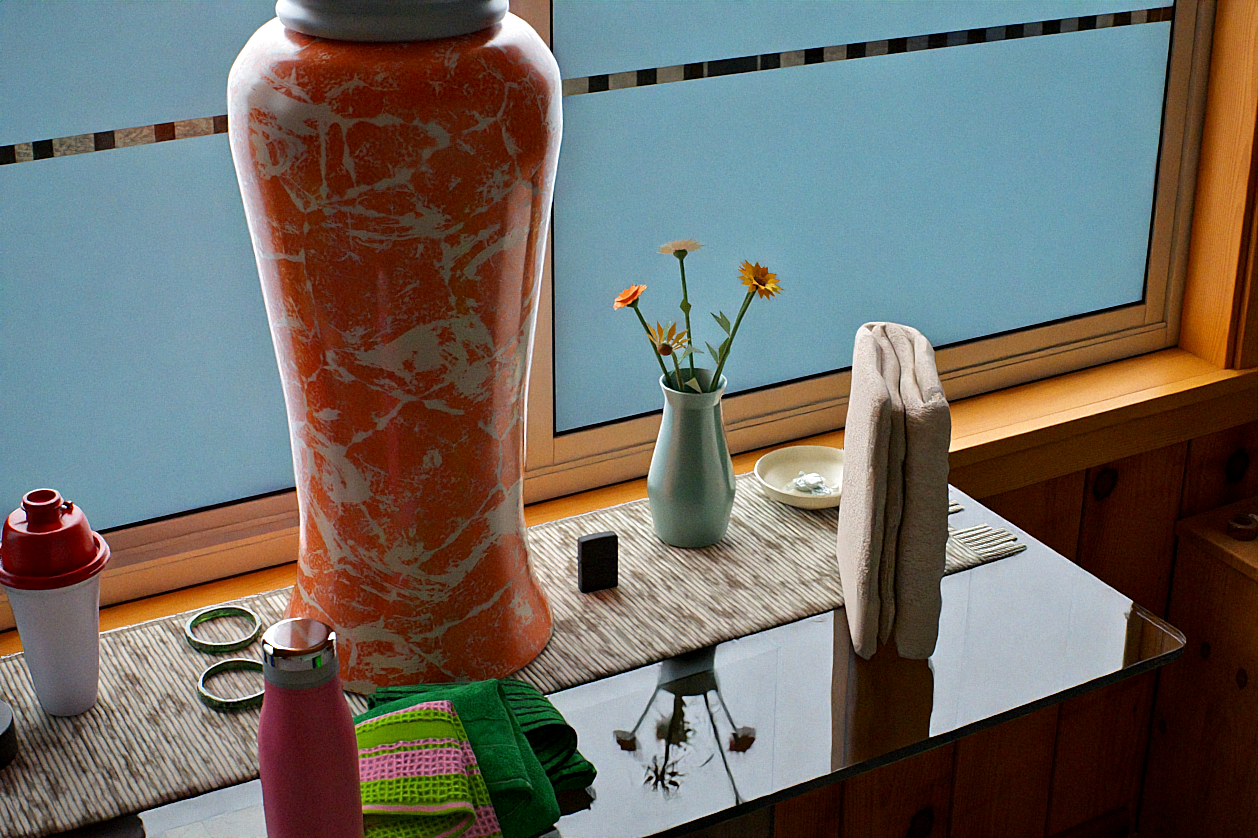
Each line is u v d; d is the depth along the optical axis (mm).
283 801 1384
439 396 1606
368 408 1602
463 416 1628
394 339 1569
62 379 1856
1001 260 2420
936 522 1725
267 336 1960
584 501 2157
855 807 2470
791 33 2133
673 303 2174
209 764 1591
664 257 2146
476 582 1700
